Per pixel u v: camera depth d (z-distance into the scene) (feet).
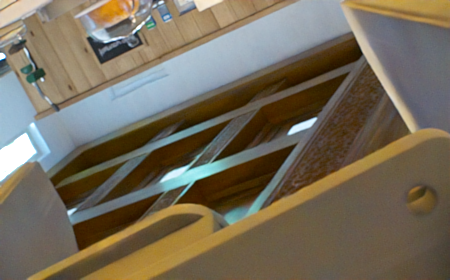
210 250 0.222
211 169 22.841
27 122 33.040
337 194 0.220
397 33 0.405
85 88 19.459
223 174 22.278
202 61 31.325
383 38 0.440
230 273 0.224
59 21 18.992
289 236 0.222
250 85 29.941
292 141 21.472
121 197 24.935
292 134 22.090
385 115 17.762
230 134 25.560
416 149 0.219
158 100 32.657
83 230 24.741
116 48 18.708
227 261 0.223
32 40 19.453
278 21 29.656
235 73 31.045
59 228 0.512
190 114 31.271
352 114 18.564
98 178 30.476
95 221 24.444
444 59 0.349
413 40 0.383
